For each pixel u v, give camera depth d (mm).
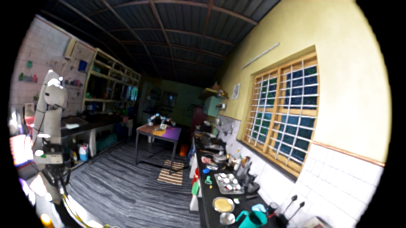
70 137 1160
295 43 703
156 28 2464
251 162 1188
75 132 978
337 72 293
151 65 5696
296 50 707
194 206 1181
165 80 7744
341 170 183
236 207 658
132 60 5267
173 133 2446
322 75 441
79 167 1010
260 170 979
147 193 1355
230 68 3036
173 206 1254
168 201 1333
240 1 1120
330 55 325
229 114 2410
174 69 5578
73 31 1431
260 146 1330
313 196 300
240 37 2280
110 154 1943
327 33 279
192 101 8028
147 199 1227
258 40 1525
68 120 1044
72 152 990
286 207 461
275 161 912
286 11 703
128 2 1205
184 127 7756
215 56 3883
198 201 1083
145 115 5380
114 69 2326
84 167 1101
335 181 194
